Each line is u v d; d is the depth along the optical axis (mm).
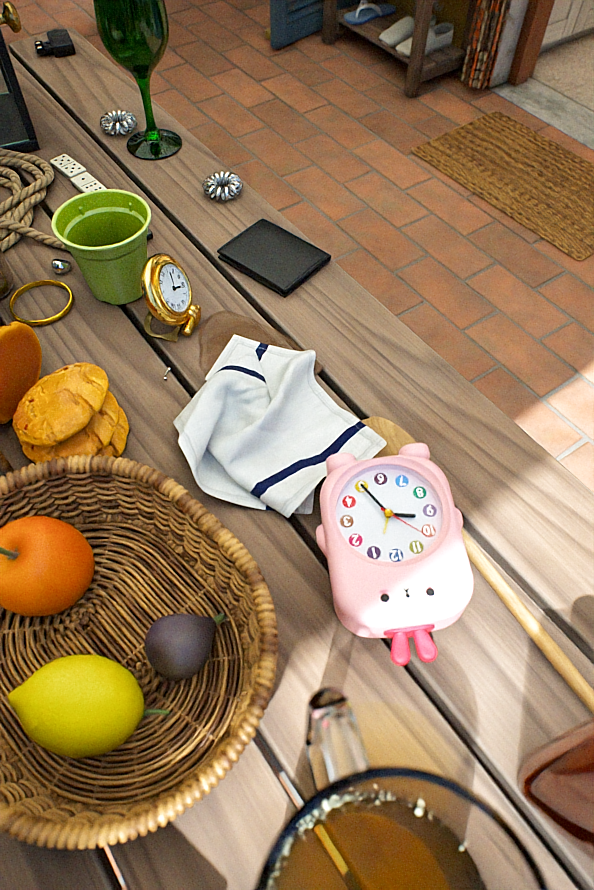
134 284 651
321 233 1906
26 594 419
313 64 2499
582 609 485
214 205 766
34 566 418
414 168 2101
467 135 2209
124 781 407
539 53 2571
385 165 2109
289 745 429
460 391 606
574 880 405
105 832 340
